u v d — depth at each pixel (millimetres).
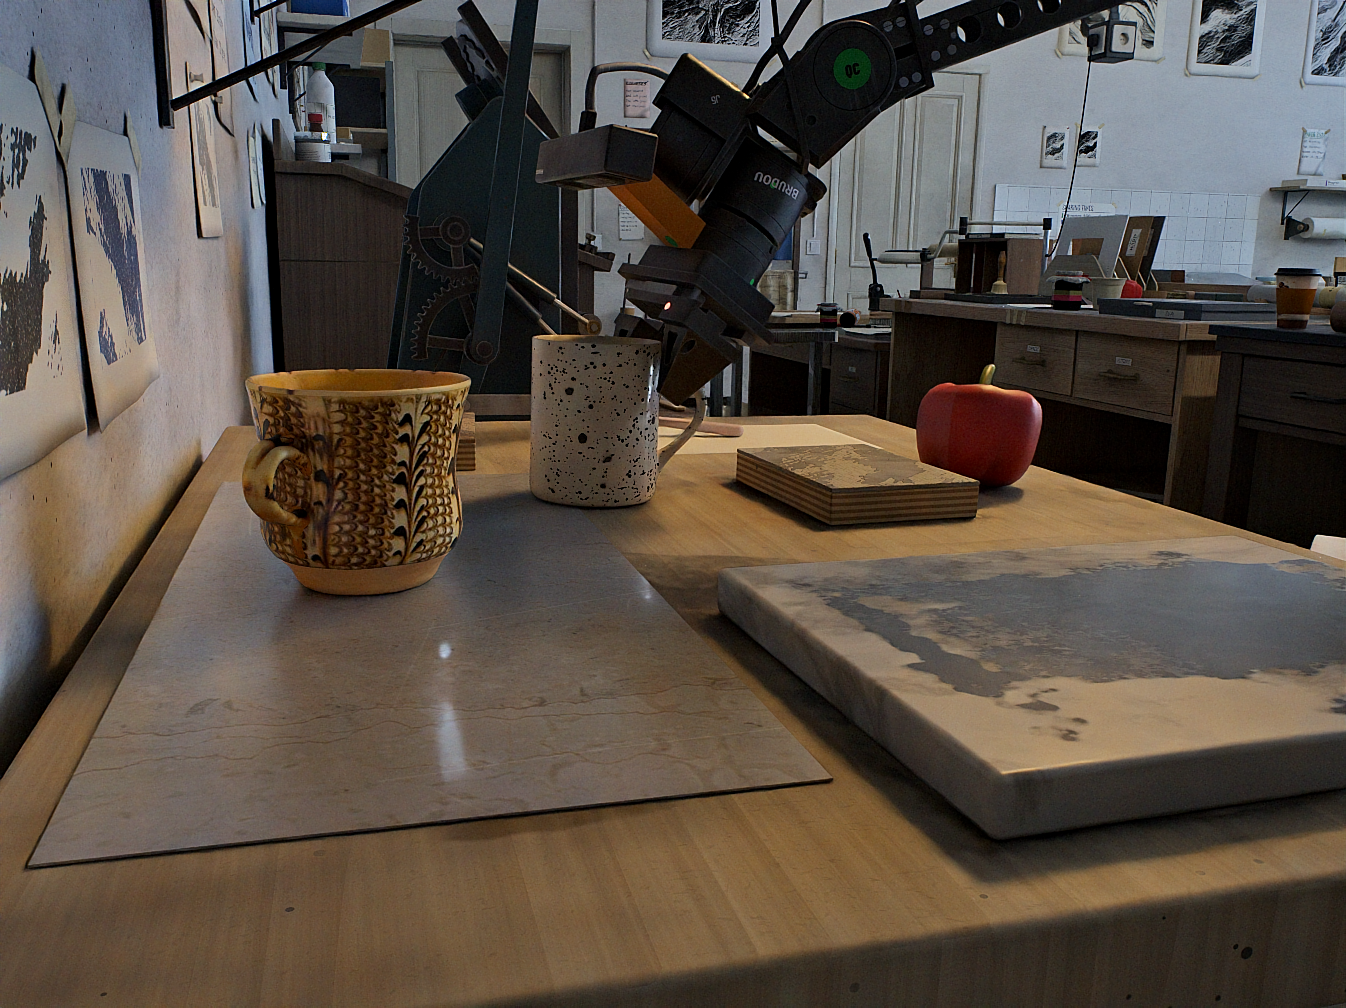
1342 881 301
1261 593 485
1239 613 456
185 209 986
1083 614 451
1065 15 739
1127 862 304
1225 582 501
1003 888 290
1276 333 2281
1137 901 286
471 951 260
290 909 275
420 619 492
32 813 319
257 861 296
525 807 326
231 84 871
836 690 400
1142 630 432
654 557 606
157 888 283
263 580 546
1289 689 375
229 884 285
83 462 564
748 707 402
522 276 1483
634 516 702
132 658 438
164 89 851
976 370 4015
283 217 2093
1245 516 2484
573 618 497
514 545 621
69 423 521
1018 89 7238
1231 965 295
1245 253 7916
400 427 497
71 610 528
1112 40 3898
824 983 263
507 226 1403
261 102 2118
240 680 418
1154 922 286
